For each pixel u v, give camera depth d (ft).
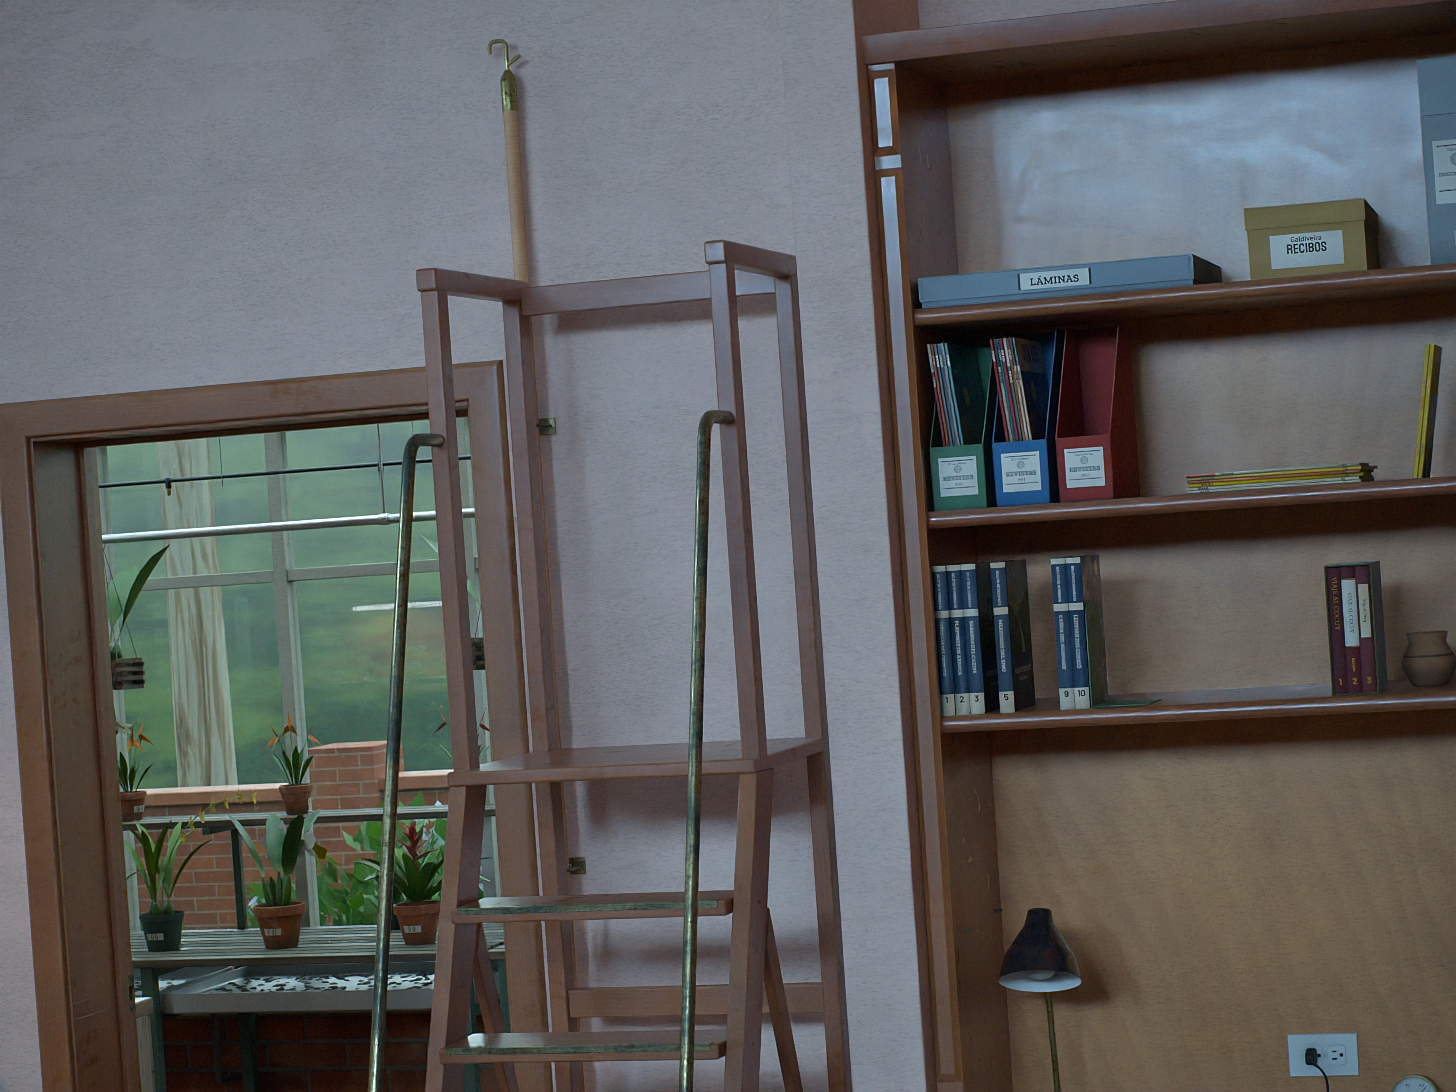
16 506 20.177
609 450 19.044
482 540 19.243
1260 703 16.730
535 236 19.147
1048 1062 18.324
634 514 19.008
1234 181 17.875
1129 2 18.049
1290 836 17.879
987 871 18.115
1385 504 17.675
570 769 17.108
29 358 20.181
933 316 17.185
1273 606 17.874
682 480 18.913
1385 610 17.690
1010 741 18.341
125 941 20.928
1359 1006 17.790
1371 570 16.573
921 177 17.647
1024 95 18.216
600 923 19.141
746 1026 16.379
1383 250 17.641
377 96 19.427
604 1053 16.435
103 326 20.019
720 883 18.910
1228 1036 18.012
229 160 19.731
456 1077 16.930
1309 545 17.806
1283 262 16.713
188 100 19.804
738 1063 16.297
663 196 18.901
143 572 28.339
